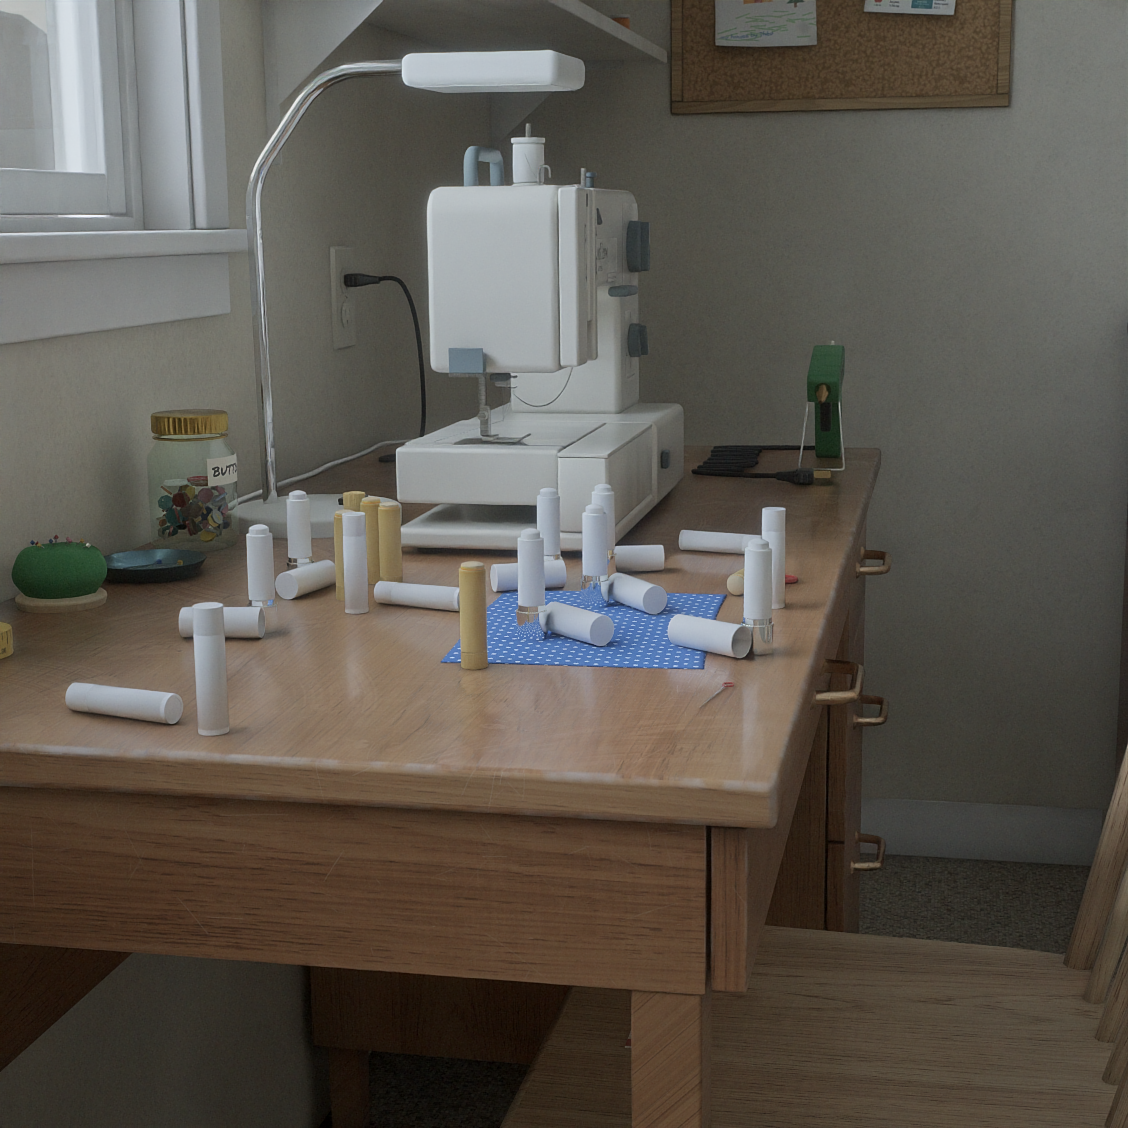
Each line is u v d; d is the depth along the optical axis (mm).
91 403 1462
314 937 935
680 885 890
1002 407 2758
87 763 932
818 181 2752
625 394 1717
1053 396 2740
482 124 2646
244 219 1767
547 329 1418
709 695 1021
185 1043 1680
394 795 901
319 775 907
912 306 2757
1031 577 2795
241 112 1753
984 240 2719
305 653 1132
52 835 956
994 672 2833
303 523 1329
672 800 872
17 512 1350
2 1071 1350
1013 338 2736
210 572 1398
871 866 1958
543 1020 1925
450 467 1454
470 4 1946
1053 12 2642
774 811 865
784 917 1850
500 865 907
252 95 1779
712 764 892
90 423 1461
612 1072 1200
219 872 940
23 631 1202
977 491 2788
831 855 1829
